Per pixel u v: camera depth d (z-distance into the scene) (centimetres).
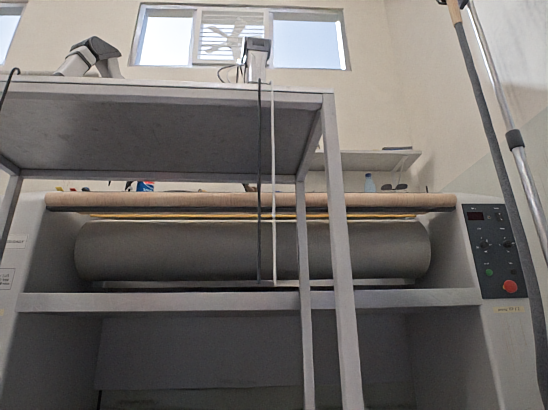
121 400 147.7
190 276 130.6
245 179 106.3
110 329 153.9
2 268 103.3
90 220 135.5
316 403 151.9
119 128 81.9
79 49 100.4
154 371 148.8
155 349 152.1
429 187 183.9
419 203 117.9
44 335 111.9
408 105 209.8
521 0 117.3
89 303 99.4
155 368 149.3
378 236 133.1
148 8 237.4
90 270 126.1
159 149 91.9
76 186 183.1
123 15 230.7
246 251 128.2
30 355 104.6
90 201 110.8
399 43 222.7
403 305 104.7
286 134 86.3
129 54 218.9
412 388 156.4
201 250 127.2
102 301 99.9
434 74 178.0
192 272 129.0
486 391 104.1
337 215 61.5
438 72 174.0
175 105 74.1
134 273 128.0
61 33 221.9
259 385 149.3
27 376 102.9
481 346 106.9
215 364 151.4
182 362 150.8
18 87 64.9
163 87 68.1
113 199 111.2
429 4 182.6
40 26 223.2
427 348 141.8
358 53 229.9
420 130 194.2
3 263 103.9
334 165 65.2
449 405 124.5
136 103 73.1
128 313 109.7
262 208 117.4
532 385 100.0
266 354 154.2
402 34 217.9
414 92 201.5
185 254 126.7
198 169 103.8
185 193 113.8
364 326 161.1
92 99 67.5
